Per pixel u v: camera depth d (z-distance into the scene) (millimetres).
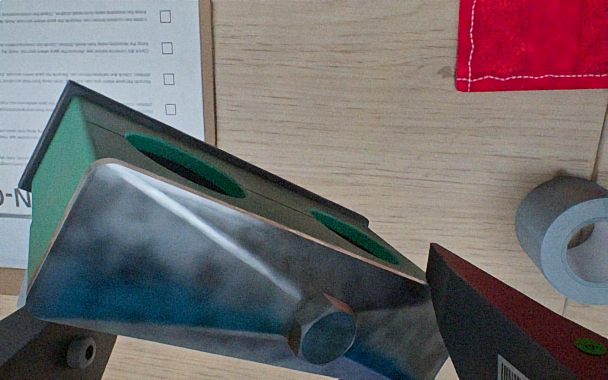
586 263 269
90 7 301
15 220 335
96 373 107
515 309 93
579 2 259
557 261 246
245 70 299
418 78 285
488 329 97
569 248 292
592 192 246
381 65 286
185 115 307
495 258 301
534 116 279
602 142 277
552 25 264
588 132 277
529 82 272
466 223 299
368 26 283
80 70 311
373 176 301
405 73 285
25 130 326
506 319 91
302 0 285
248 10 291
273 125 304
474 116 284
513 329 89
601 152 278
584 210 238
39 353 86
